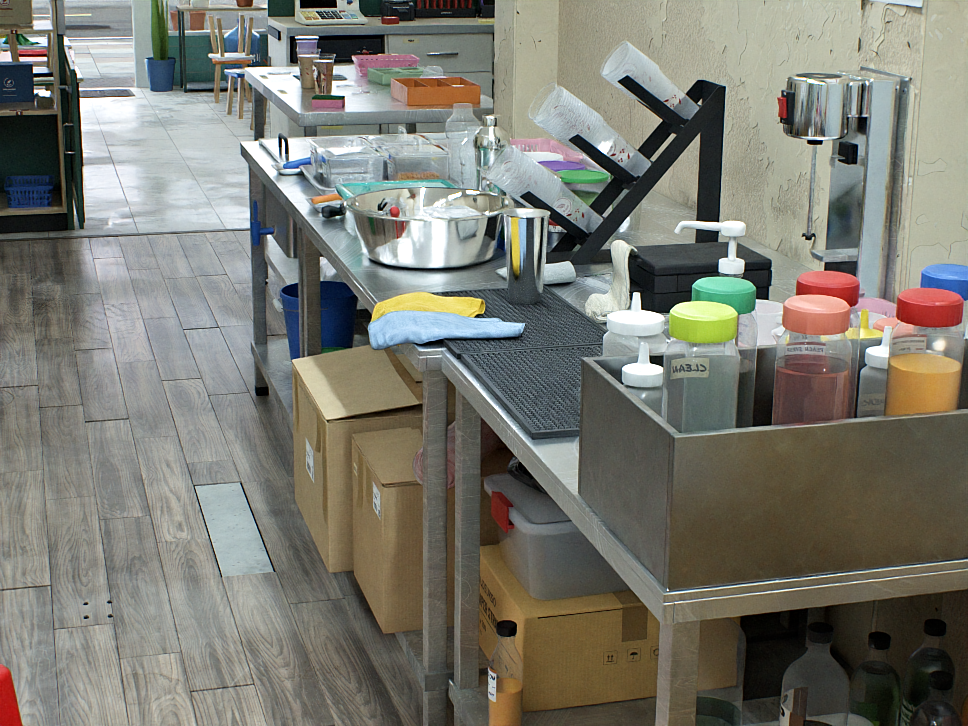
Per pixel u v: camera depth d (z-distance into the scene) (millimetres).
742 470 1909
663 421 1925
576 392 2631
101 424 4980
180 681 3407
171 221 7865
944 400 1981
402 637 3250
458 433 2903
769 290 3335
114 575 3916
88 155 9661
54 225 7625
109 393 5275
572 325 3021
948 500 1998
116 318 6157
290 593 3829
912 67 2811
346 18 7655
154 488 4470
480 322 3023
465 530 2942
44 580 3882
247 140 10249
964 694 3046
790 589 1968
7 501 4365
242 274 6848
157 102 11892
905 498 1980
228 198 8430
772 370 2245
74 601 3772
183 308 6308
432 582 3042
